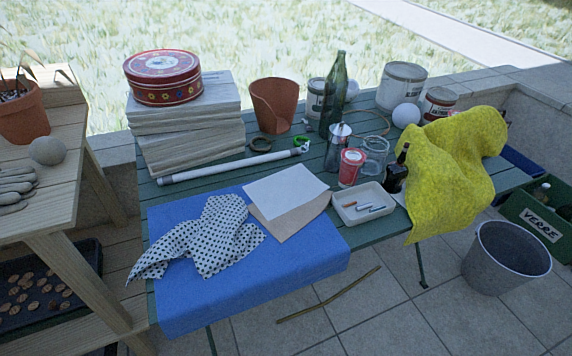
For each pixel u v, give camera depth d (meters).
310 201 0.806
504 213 1.755
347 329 1.249
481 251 1.285
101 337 0.913
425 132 0.934
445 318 1.304
